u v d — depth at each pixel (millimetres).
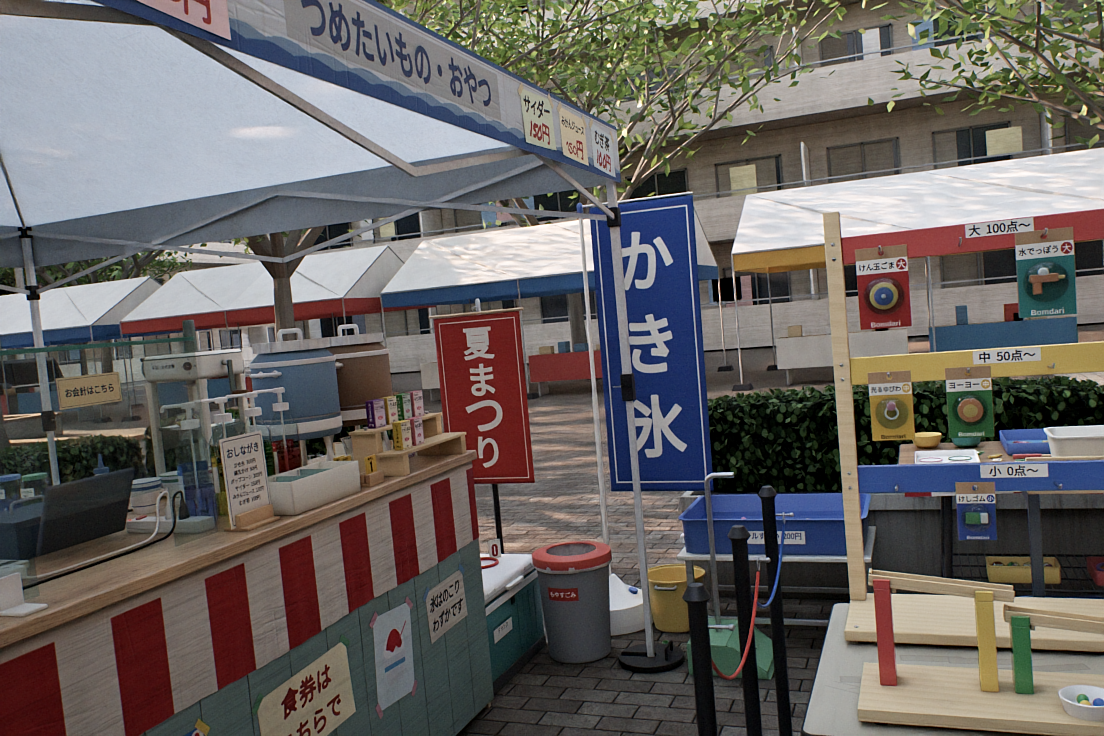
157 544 2094
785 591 3911
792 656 3442
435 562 2903
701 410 3788
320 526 2368
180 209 4185
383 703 2587
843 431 1789
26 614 1596
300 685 2257
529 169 3534
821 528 3431
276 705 2171
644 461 3897
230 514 2146
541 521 6105
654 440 3872
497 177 3578
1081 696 1280
